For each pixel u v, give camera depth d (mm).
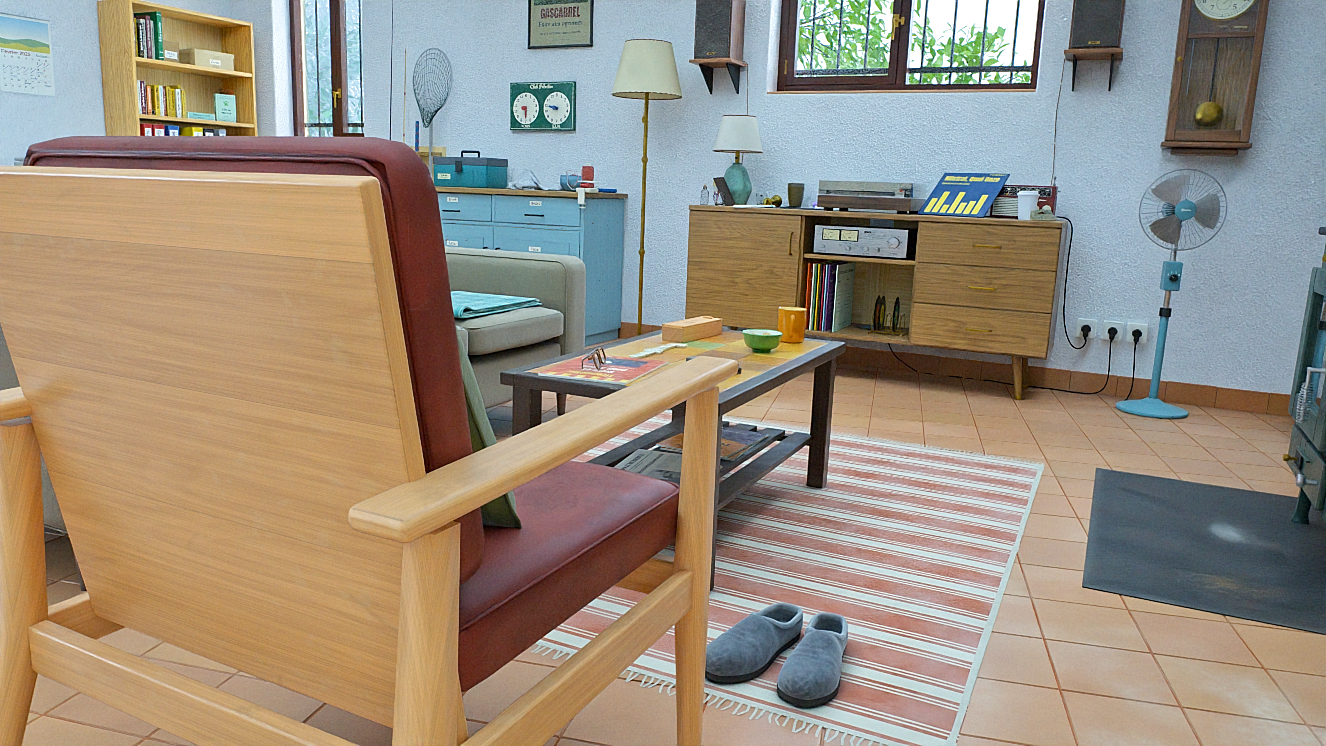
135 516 1034
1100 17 3818
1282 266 3841
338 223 736
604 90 5119
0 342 1769
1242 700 1618
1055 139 4151
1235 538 2415
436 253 824
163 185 816
